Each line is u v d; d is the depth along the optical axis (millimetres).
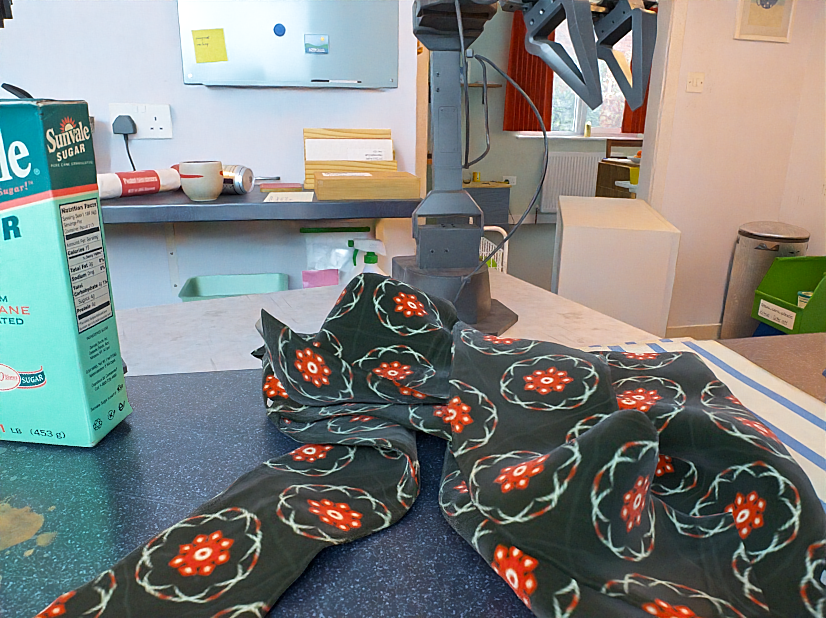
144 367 708
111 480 283
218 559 229
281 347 321
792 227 2599
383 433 293
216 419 342
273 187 1418
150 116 1452
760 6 2528
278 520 240
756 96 2663
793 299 2566
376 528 251
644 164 2728
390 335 371
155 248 1560
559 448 235
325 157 1489
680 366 357
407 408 315
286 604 213
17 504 263
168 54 1427
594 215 2030
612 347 419
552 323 885
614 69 484
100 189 1218
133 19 1389
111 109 1432
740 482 248
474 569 232
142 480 284
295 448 314
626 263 1822
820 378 409
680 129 2641
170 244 1558
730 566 218
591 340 820
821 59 2581
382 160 1495
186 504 267
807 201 2705
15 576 221
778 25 2570
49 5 1346
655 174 2669
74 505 264
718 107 2644
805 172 2707
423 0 735
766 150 2757
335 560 235
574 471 222
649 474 230
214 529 245
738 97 2648
